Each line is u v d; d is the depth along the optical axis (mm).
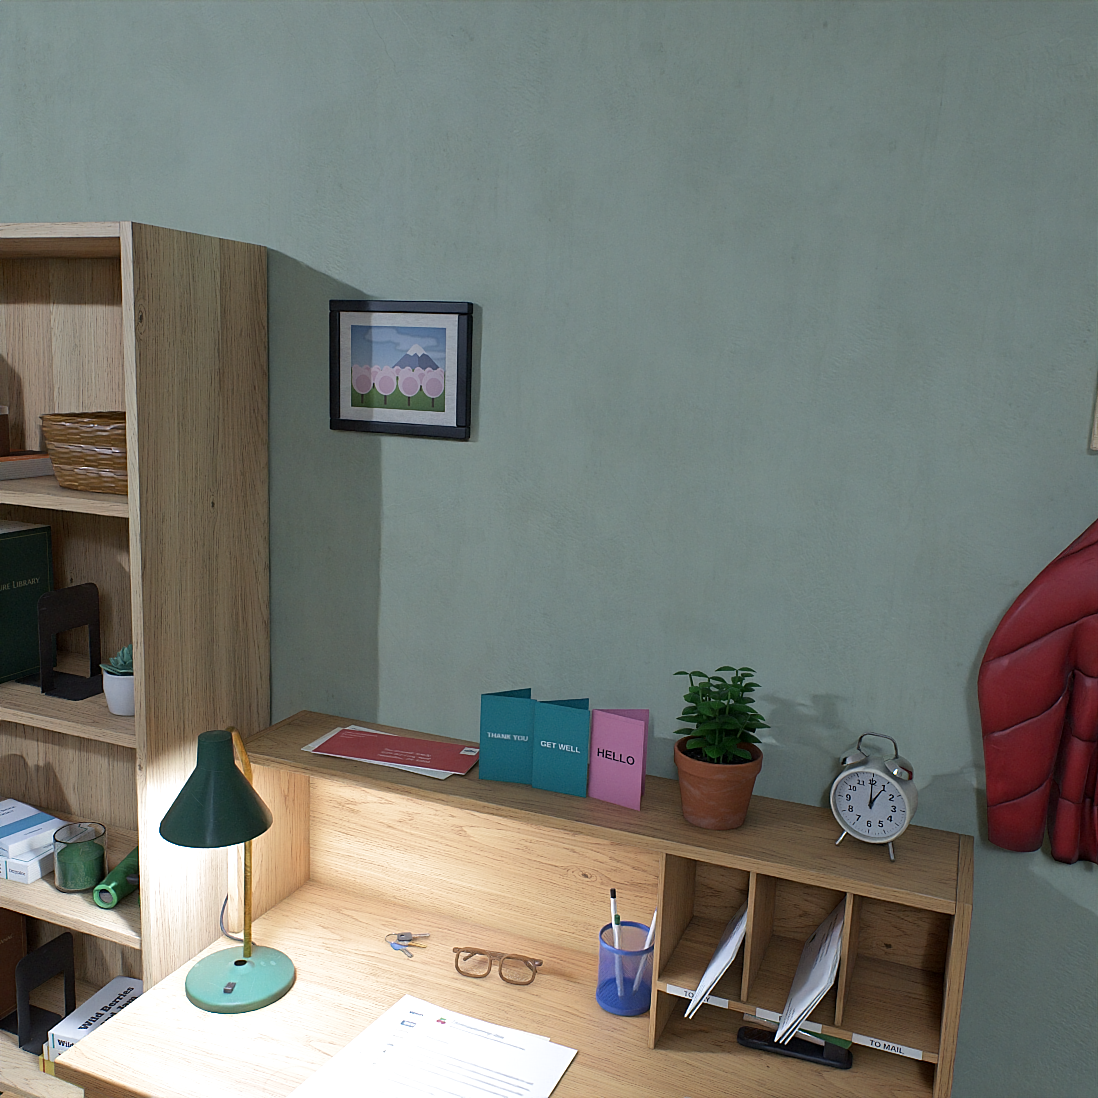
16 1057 1814
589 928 1602
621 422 1486
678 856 1407
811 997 1232
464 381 1548
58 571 1912
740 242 1388
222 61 1647
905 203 1305
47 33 1768
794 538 1417
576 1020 1442
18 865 1725
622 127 1425
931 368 1321
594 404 1497
